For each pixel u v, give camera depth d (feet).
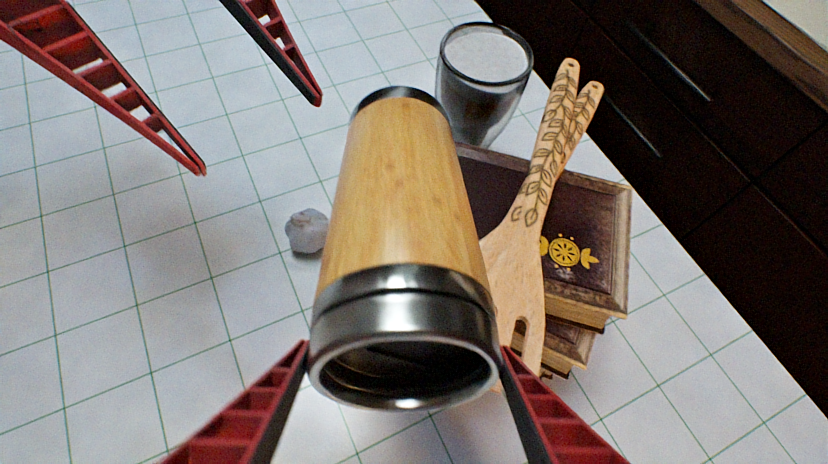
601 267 1.066
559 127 1.153
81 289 1.483
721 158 2.154
